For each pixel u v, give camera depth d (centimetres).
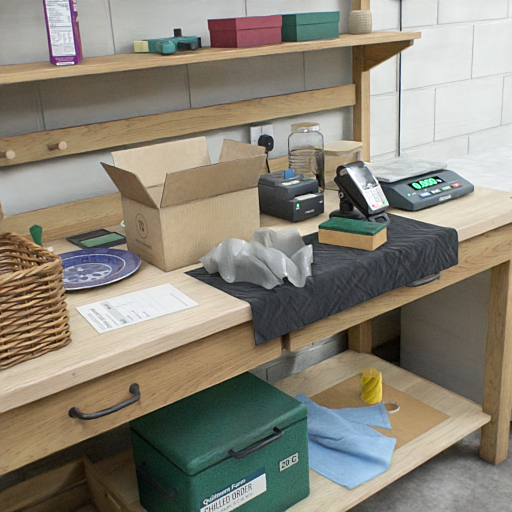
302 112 229.9
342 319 163.2
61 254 169.7
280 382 252.6
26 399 115.9
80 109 188.0
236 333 144.0
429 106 275.0
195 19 202.8
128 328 133.5
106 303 144.9
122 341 128.4
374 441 209.1
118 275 154.6
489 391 223.8
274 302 144.3
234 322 139.8
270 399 187.9
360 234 166.4
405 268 167.8
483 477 224.7
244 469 174.8
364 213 183.1
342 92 238.7
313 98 231.4
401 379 250.2
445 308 257.1
